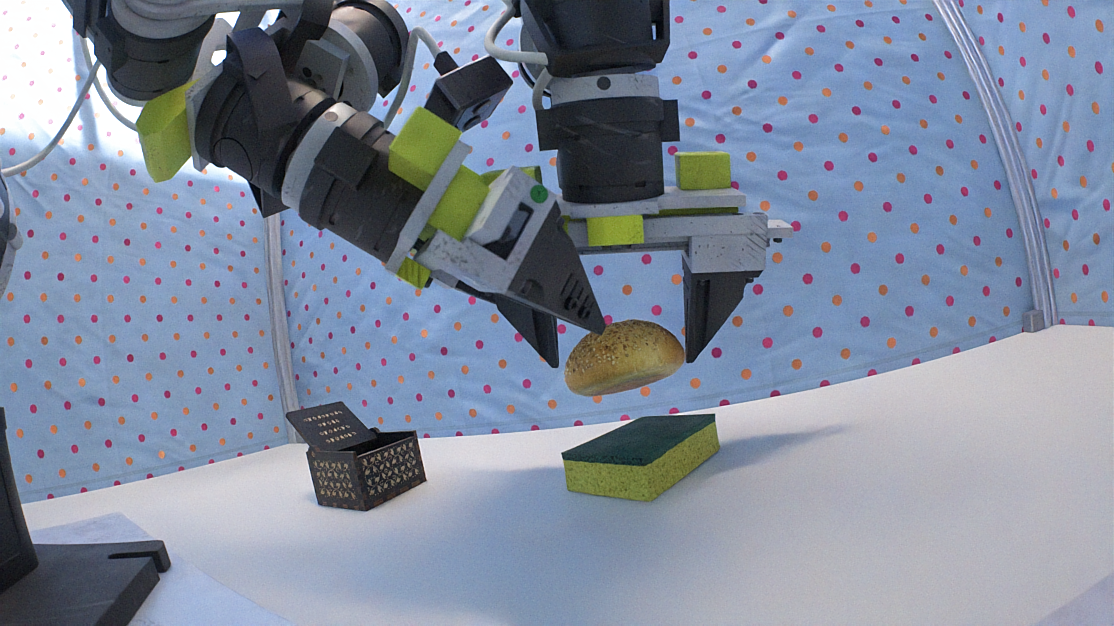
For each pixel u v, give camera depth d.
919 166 0.295
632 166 0.205
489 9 0.457
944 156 0.283
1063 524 0.054
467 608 0.125
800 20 0.331
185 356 0.425
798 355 0.341
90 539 0.122
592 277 0.409
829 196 0.330
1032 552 0.055
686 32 0.374
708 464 0.228
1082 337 0.161
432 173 0.149
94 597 0.063
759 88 0.350
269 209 0.194
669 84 0.382
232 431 0.469
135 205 0.373
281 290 0.575
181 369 0.416
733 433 0.275
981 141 0.265
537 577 0.142
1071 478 0.066
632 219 0.211
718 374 0.366
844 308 0.326
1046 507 0.065
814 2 0.324
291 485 0.312
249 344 0.524
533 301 0.165
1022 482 0.085
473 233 0.136
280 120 0.154
